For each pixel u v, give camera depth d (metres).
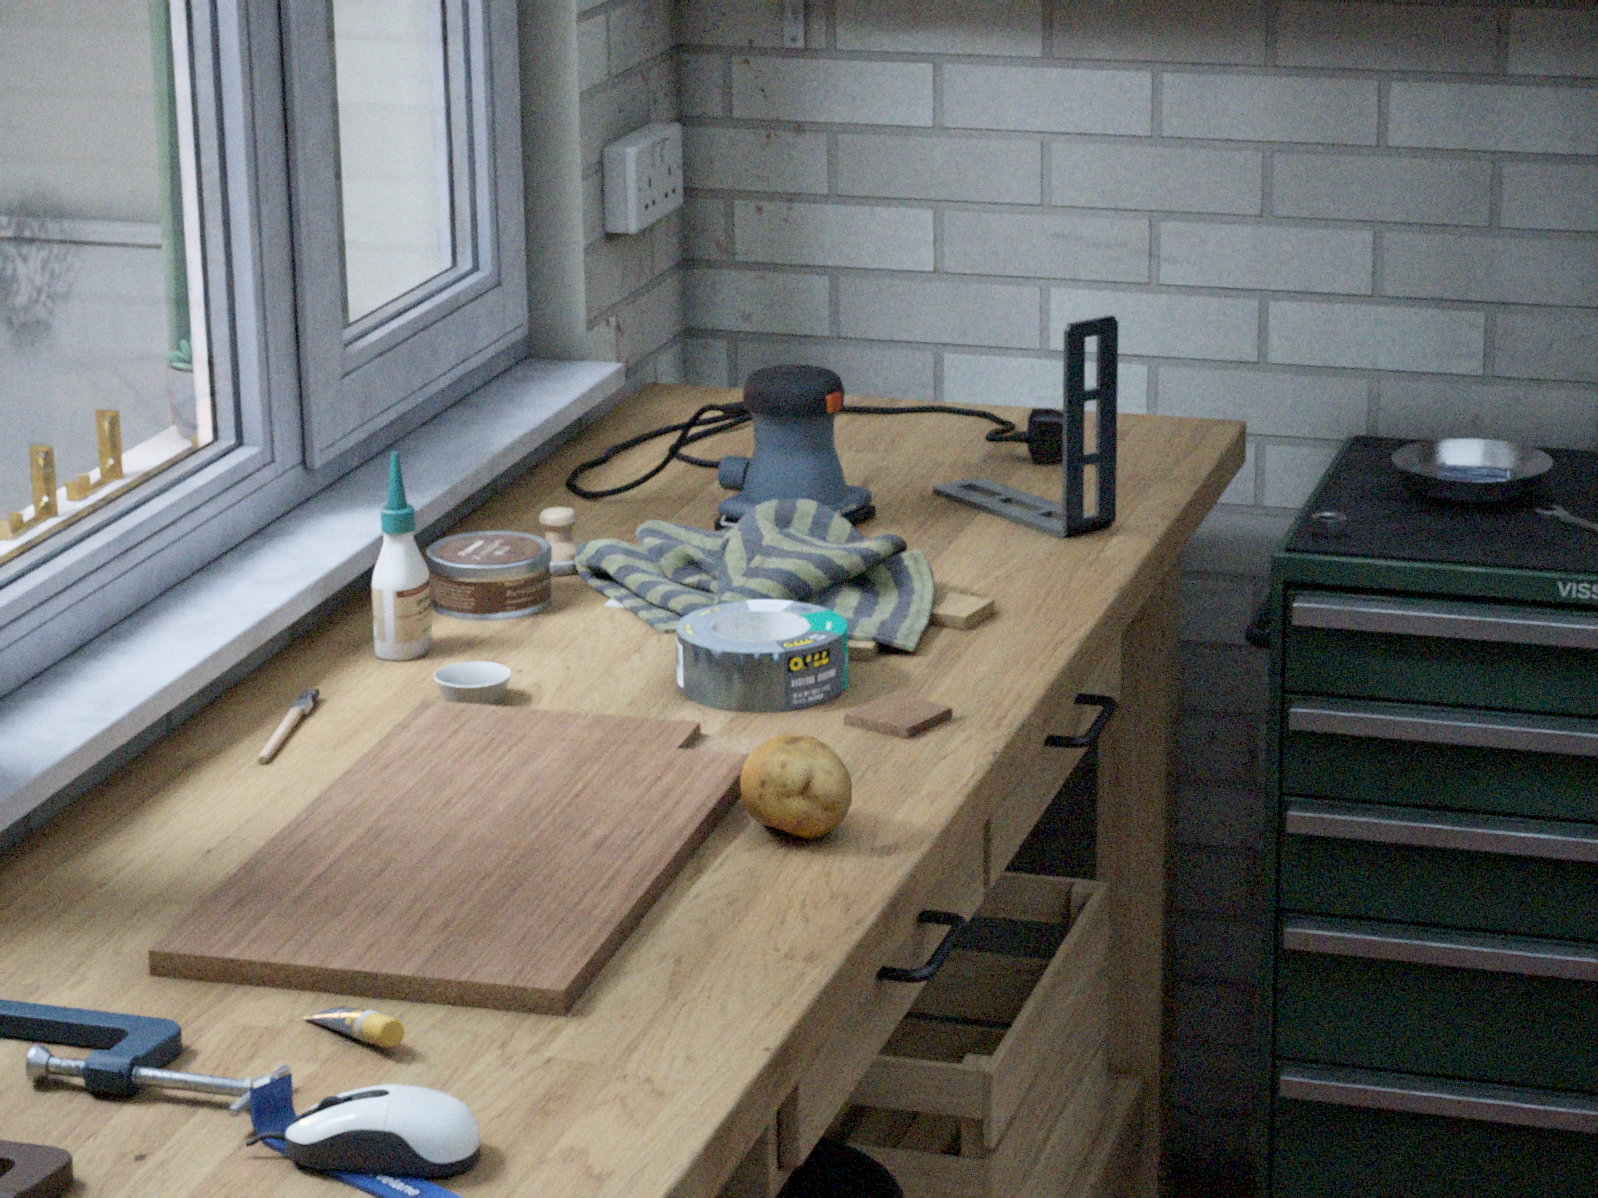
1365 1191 3.602
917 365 3.940
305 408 3.222
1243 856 3.994
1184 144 3.789
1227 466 3.633
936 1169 3.282
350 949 2.430
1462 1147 3.559
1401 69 3.703
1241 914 4.014
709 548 3.250
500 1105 2.247
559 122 3.654
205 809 2.725
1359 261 3.771
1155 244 3.827
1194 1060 4.080
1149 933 3.773
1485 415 3.780
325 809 2.671
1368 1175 3.596
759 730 2.871
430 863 2.570
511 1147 2.193
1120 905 3.773
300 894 2.520
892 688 2.960
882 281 3.924
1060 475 3.535
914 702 2.901
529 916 2.478
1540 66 3.664
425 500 3.252
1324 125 3.742
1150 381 3.871
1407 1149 3.576
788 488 3.334
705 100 3.923
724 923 2.510
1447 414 3.791
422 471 3.340
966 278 3.897
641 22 3.796
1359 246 3.767
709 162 3.941
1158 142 3.796
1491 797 3.450
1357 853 3.504
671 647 3.064
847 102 3.879
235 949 2.432
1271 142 3.762
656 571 3.213
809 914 2.523
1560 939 3.475
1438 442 3.653
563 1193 2.136
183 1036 2.348
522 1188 2.143
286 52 3.130
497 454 3.399
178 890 2.578
